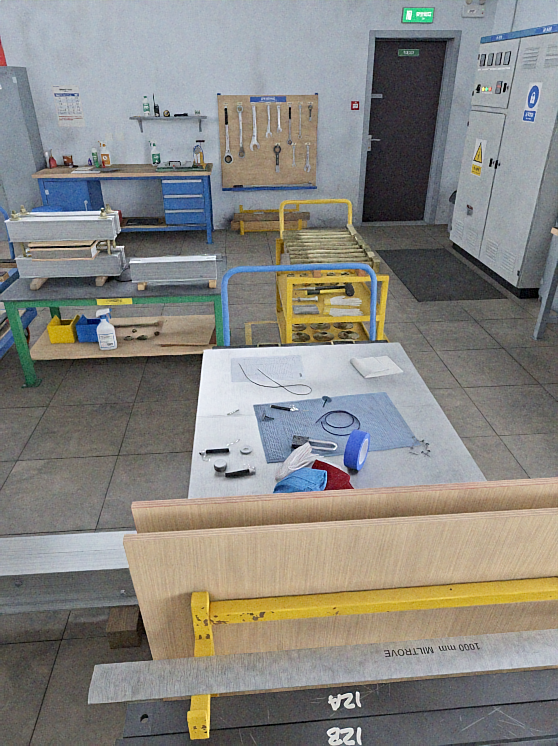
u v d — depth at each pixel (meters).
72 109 5.846
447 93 6.061
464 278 4.935
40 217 3.043
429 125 6.405
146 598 0.783
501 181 4.599
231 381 2.037
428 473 1.556
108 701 0.718
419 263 5.345
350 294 3.301
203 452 1.636
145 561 0.734
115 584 1.748
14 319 3.012
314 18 5.605
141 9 5.446
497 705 0.858
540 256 4.298
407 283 4.819
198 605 0.762
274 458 1.615
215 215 6.549
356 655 0.766
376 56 5.994
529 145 4.138
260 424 1.776
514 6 5.282
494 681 0.888
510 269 4.503
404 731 0.820
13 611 1.732
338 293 3.364
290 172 6.328
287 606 0.787
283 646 0.889
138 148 6.099
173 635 0.844
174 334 3.421
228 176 6.294
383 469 1.572
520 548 0.787
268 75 5.835
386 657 0.763
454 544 0.769
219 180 6.346
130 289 3.065
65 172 5.610
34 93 5.742
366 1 5.567
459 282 4.837
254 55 5.730
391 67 6.060
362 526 0.730
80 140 6.009
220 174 6.313
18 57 5.567
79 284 3.144
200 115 5.853
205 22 5.545
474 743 0.809
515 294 4.539
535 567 0.819
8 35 5.465
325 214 6.652
